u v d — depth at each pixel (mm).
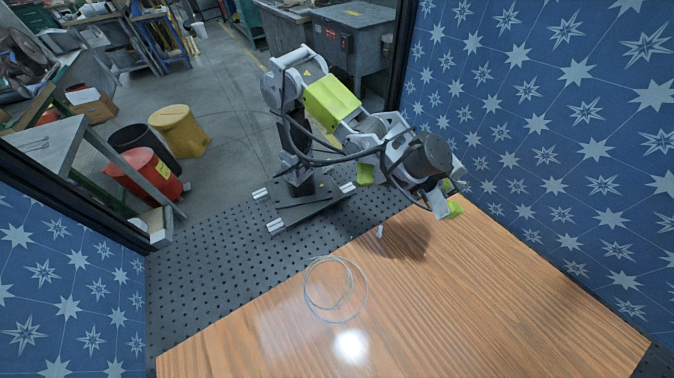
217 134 2331
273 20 2571
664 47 277
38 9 4961
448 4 479
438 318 466
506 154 514
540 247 540
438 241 579
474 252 553
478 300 482
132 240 552
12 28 3486
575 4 326
